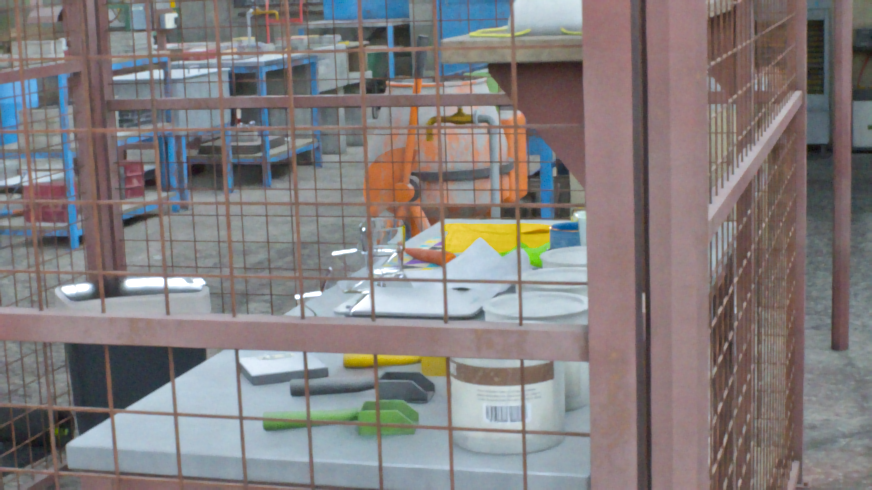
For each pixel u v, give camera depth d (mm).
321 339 1585
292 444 1759
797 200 3989
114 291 4086
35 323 1675
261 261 7570
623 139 1453
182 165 9238
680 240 1452
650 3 1422
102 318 1651
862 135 10644
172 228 8634
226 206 1600
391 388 1905
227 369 2098
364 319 1591
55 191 8186
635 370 1493
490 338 1535
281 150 10321
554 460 1670
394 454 1710
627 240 1471
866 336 5680
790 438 4113
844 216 5404
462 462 1675
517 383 1677
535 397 1686
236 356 1630
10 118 12679
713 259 2717
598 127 1457
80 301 4025
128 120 8799
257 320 1604
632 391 1498
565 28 1622
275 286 6969
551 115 1687
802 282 4025
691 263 1458
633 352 1490
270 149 10402
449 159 4754
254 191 9930
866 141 10644
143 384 4115
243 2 16968
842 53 5296
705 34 1434
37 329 1676
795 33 3894
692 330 1470
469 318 2322
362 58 1530
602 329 1494
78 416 4154
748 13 2854
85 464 1785
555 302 1895
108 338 1653
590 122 1459
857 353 5448
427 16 14233
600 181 1467
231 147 10210
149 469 1763
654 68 1431
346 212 8954
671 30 1415
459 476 1659
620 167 1459
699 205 1453
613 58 1441
